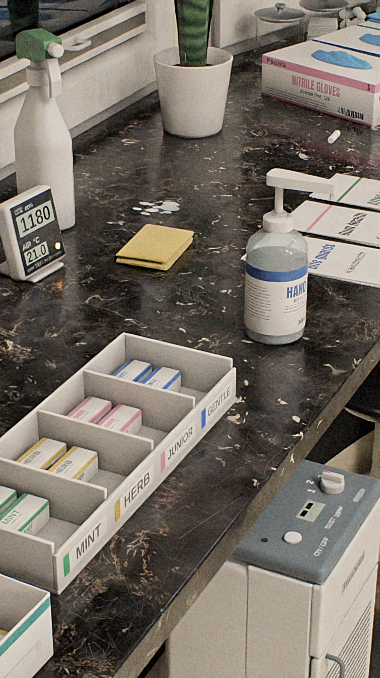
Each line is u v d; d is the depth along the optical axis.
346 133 2.070
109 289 1.575
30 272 1.583
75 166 1.940
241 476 1.224
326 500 1.983
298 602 1.876
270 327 1.438
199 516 1.169
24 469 1.151
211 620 1.970
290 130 2.082
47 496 1.152
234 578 1.913
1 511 1.144
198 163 1.951
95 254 1.664
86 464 1.198
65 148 1.679
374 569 2.100
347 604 1.985
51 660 1.004
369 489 2.009
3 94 1.814
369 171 1.923
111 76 2.074
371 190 1.848
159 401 1.272
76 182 1.883
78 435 1.222
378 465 2.938
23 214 1.565
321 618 1.873
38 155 1.676
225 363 1.324
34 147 1.674
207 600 1.956
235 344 1.453
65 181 1.698
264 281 1.414
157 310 1.526
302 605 1.875
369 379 2.296
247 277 1.433
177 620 1.088
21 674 0.970
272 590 1.889
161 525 1.157
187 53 2.014
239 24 2.405
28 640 0.968
